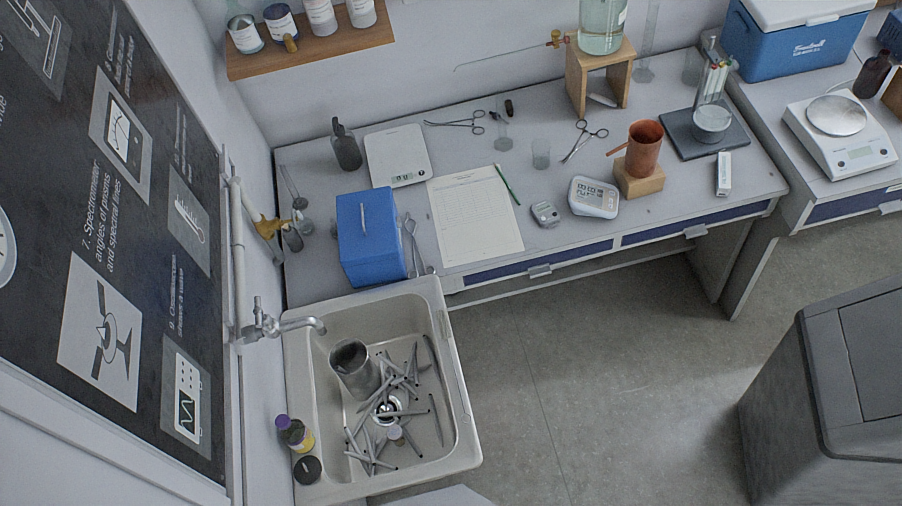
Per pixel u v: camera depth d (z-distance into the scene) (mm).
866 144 1585
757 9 1662
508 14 1754
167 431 875
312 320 1211
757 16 1661
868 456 1384
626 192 1672
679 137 1764
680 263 2400
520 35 1819
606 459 2048
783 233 1762
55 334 686
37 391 632
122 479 750
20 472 592
